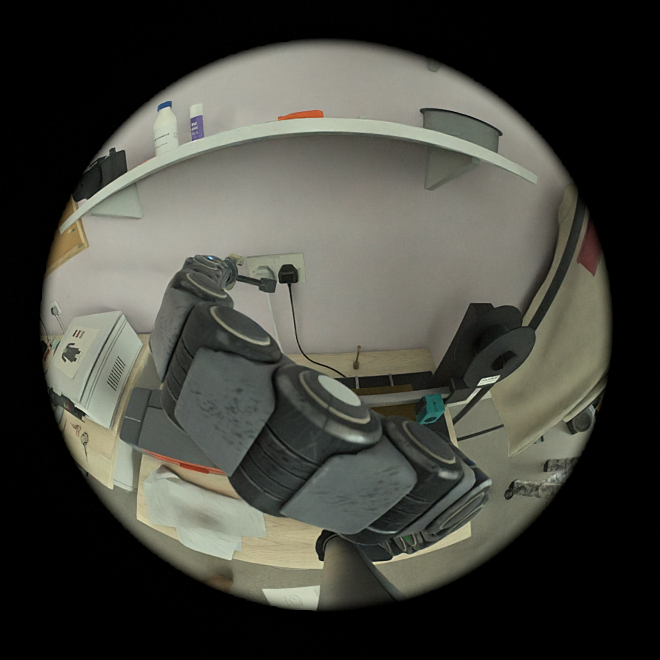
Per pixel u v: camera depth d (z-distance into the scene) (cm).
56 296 53.3
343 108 31.5
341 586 6.5
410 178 42.7
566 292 42.0
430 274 61.6
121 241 46.7
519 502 68.8
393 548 19.0
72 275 49.1
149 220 44.6
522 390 63.3
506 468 89.7
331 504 7.3
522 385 64.2
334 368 77.3
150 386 68.1
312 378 9.2
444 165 32.7
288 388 8.0
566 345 41.5
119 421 46.3
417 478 7.6
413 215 49.4
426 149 37.1
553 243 48.7
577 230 19.0
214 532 35.7
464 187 42.6
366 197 46.7
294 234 52.9
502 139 29.9
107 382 46.2
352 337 79.2
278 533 40.2
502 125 26.7
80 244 40.0
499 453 98.3
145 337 71.1
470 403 62.5
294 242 54.5
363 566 10.1
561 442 85.7
